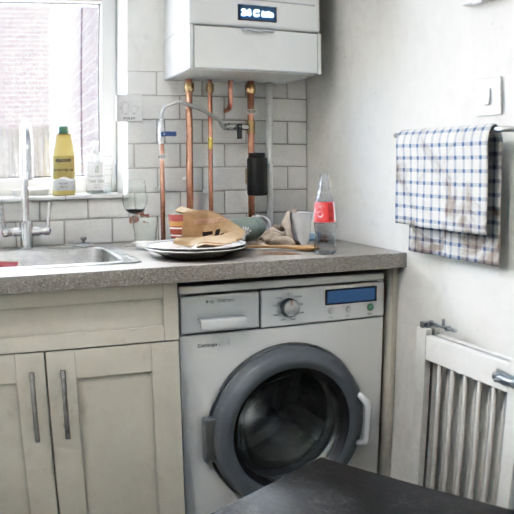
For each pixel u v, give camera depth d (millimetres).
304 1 2029
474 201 1479
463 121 1609
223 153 2292
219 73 2050
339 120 2177
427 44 1715
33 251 1986
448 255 1639
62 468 1627
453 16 1604
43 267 1608
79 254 2037
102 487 1679
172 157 2228
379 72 1938
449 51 1634
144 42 2151
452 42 1619
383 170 1958
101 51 2268
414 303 1852
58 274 1534
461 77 1601
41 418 1594
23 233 2002
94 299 1612
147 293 1658
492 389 1449
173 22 2053
